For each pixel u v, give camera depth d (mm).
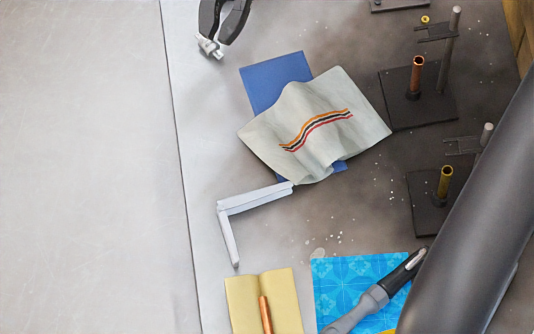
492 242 1695
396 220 2692
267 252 2668
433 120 2757
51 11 3783
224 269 2656
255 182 2722
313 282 2644
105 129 3652
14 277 3501
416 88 2741
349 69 2813
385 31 2845
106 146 3634
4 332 3448
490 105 2782
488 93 2792
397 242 2675
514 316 2620
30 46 3744
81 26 3766
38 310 3469
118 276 3501
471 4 2868
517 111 1770
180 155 2744
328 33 2844
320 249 2670
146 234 3542
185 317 3460
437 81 2789
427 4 2858
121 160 3619
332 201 2707
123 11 3783
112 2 3793
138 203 3574
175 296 3481
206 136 2759
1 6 3789
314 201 2707
